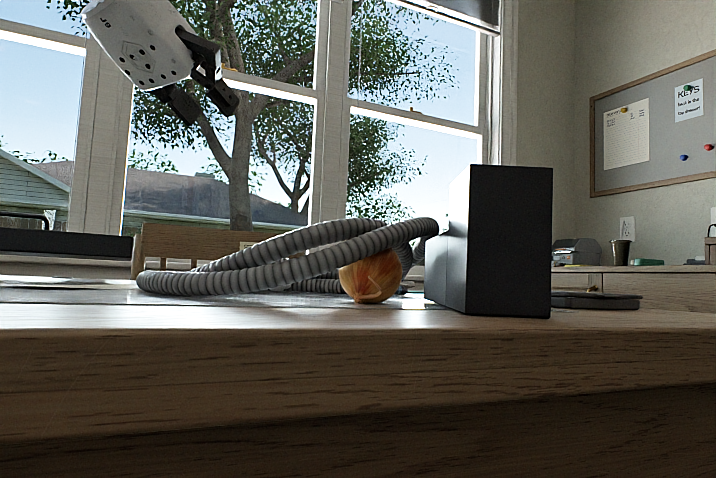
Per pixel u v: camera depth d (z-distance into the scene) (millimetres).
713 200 1768
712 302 1340
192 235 1093
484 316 276
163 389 144
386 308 303
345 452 210
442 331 190
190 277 337
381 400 175
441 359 188
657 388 306
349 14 1967
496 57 2208
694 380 258
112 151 1508
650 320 312
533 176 283
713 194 1769
